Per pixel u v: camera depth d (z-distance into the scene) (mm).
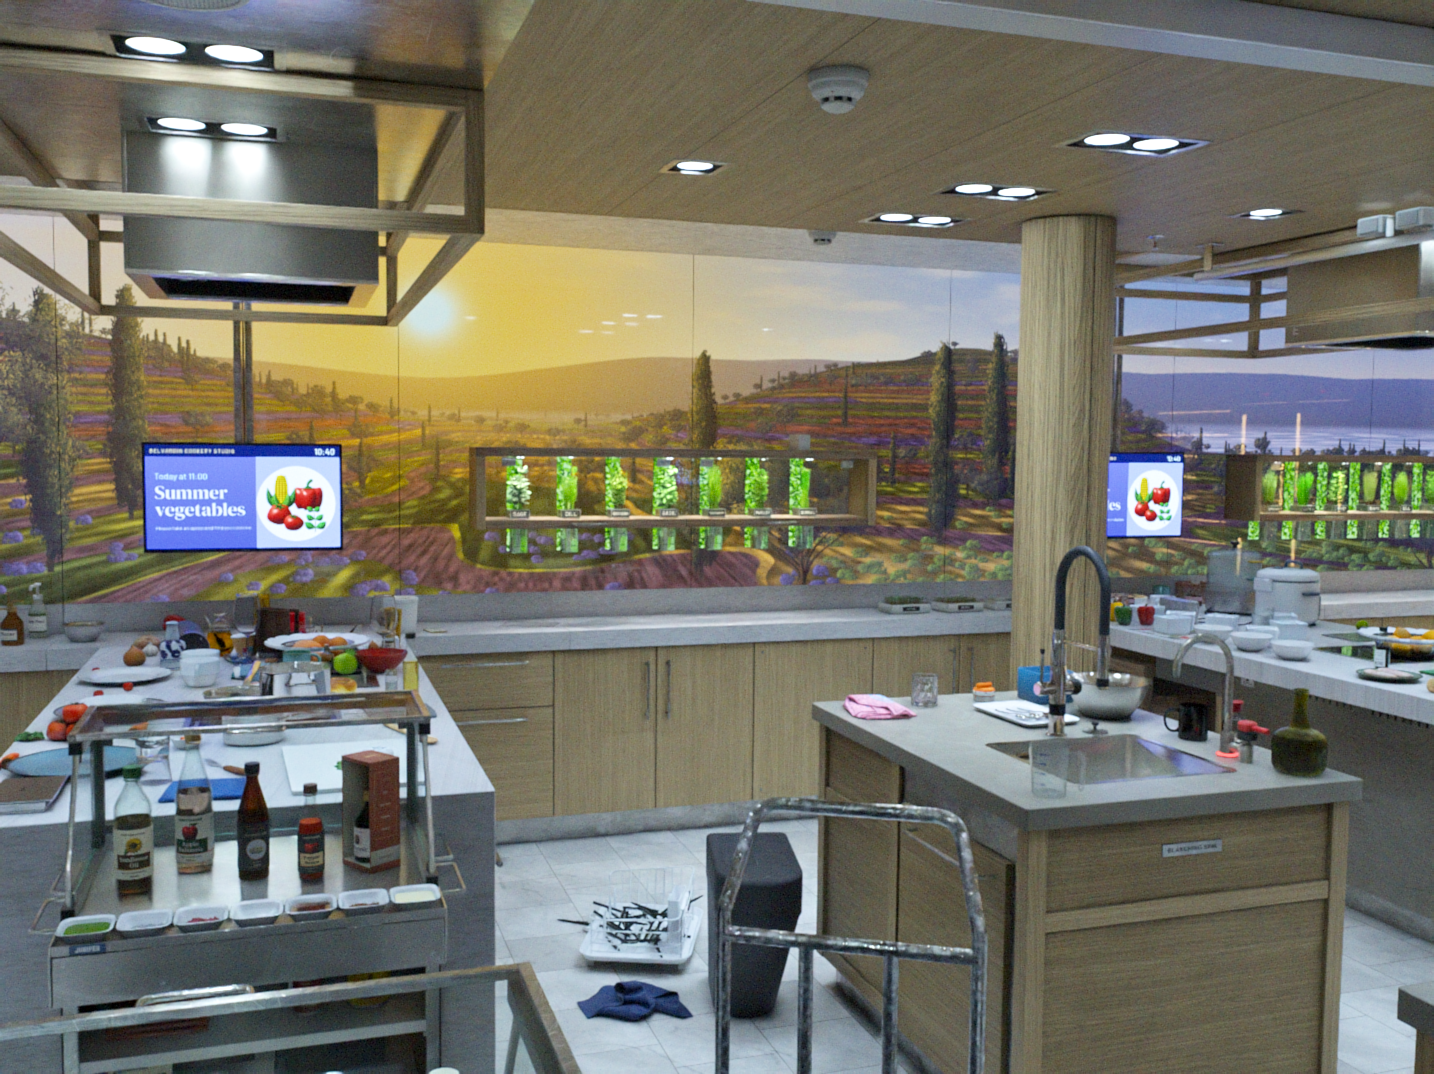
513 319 5725
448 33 2435
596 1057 3617
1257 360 6994
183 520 5107
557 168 3615
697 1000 3996
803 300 6148
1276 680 4794
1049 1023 3000
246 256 3332
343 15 2339
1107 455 4355
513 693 5435
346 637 4679
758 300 6077
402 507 5633
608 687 5564
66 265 5154
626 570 5970
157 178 3254
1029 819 2903
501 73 2695
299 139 3301
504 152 3424
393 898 2356
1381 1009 3982
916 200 4028
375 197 3421
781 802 2768
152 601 5343
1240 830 3133
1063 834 2975
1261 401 7021
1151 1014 3089
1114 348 6137
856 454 6035
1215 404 6929
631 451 5695
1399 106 2879
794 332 6145
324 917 2298
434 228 2811
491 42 2487
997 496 6553
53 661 4862
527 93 2846
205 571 5399
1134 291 6149
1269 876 3171
